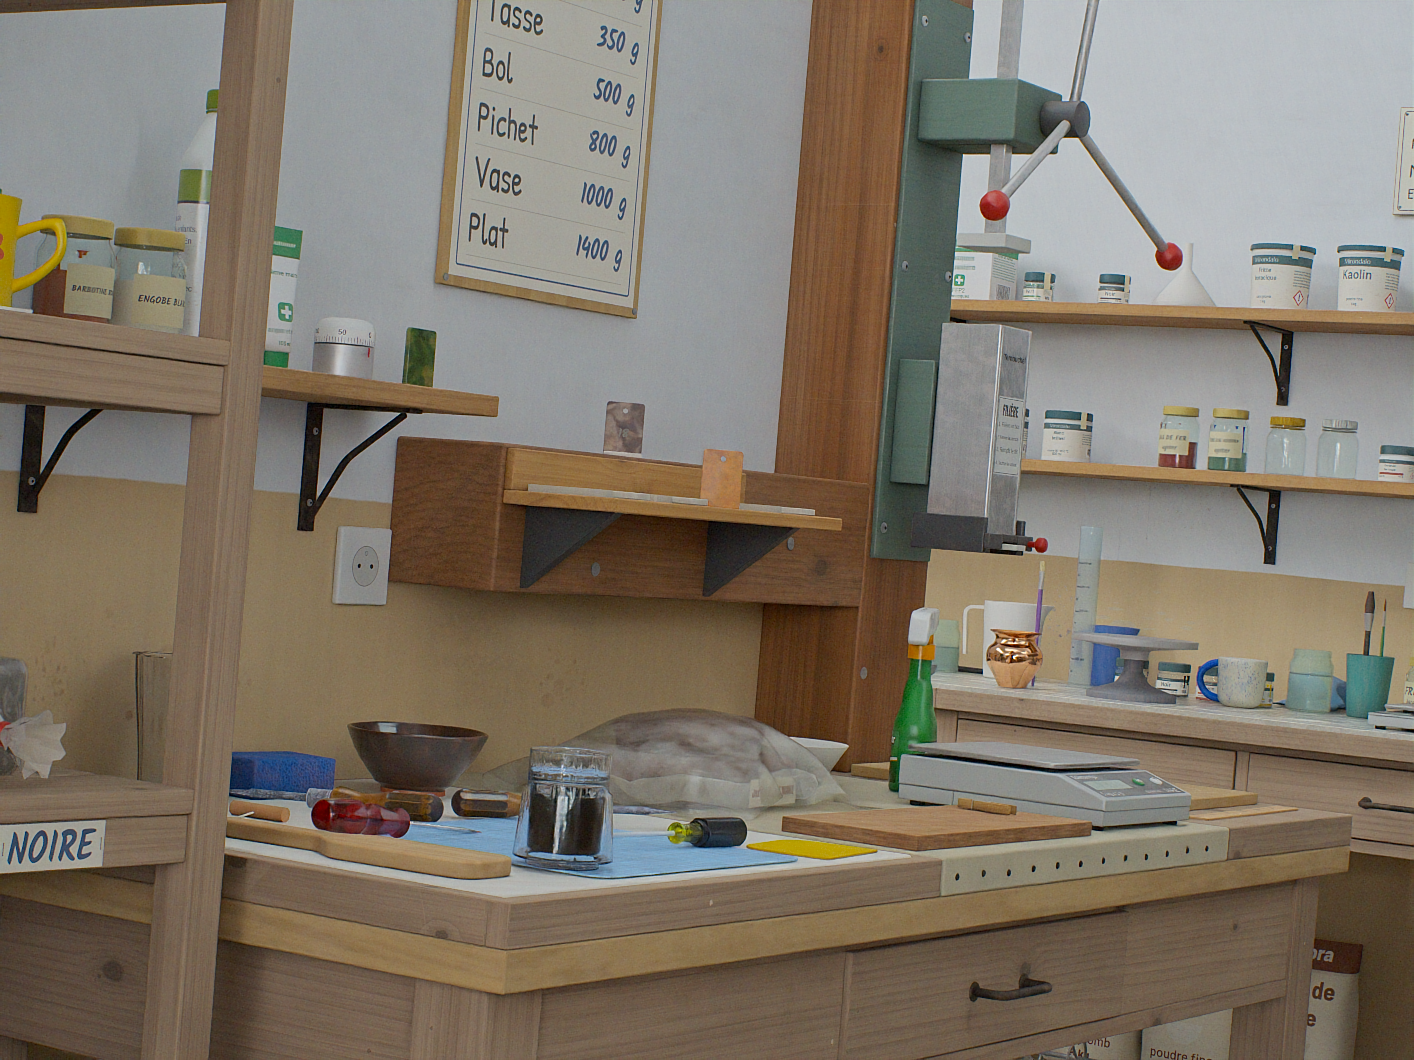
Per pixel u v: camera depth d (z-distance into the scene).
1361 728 4.828
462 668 3.370
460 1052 2.347
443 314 3.297
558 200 3.442
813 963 2.762
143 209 2.896
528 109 3.383
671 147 3.645
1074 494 5.779
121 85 2.859
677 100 3.649
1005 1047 3.099
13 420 2.773
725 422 3.789
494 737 3.429
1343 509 5.471
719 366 3.768
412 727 3.156
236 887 2.459
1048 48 5.852
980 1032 3.040
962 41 3.913
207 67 2.956
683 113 3.661
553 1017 2.422
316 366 2.989
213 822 2.379
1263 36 5.599
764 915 2.615
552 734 3.523
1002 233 3.775
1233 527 5.591
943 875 2.886
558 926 2.357
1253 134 5.602
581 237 3.485
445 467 3.203
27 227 2.363
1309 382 5.519
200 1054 2.385
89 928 2.616
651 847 2.730
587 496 3.103
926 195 3.861
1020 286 5.865
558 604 3.515
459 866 2.402
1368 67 5.480
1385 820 4.787
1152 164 5.716
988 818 3.157
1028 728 5.153
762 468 3.870
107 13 2.837
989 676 5.586
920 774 3.413
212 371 2.351
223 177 2.373
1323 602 5.485
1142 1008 3.384
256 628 3.076
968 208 5.937
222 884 2.468
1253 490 5.572
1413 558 5.392
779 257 3.868
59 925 2.636
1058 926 3.174
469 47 3.285
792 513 3.412
